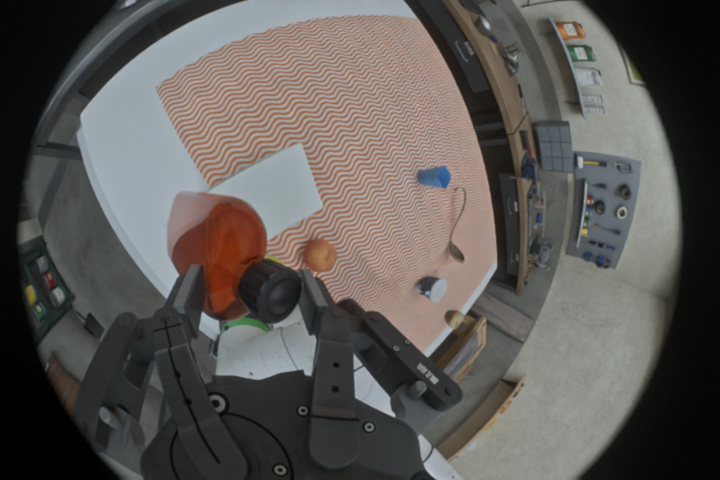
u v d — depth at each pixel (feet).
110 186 0.707
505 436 2.089
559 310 3.581
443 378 0.191
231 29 0.811
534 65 1.955
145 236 0.969
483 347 4.626
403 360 0.216
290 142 1.368
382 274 2.073
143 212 0.930
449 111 2.069
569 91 1.615
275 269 0.296
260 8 0.818
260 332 1.214
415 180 2.010
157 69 0.632
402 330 2.497
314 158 1.485
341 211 1.698
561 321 3.308
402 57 1.590
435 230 2.333
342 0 1.083
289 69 1.184
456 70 3.855
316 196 1.220
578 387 1.539
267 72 1.116
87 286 1.643
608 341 1.493
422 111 1.868
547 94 2.233
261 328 1.276
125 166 0.758
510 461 1.355
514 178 2.944
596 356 1.619
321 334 0.231
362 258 1.907
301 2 0.943
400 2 1.332
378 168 1.771
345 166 1.621
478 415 3.078
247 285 0.281
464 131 2.279
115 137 0.624
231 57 0.932
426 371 0.201
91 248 1.728
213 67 0.896
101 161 0.592
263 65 1.080
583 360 1.938
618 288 1.955
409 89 1.728
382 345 0.245
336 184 1.622
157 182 0.951
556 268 4.539
